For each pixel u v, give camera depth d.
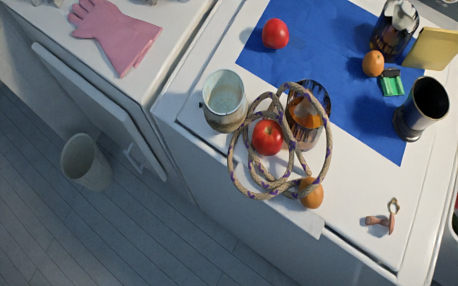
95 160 1.391
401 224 0.541
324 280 0.904
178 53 0.755
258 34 0.713
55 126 1.357
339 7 0.727
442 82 0.637
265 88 0.662
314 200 0.527
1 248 1.510
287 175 0.563
